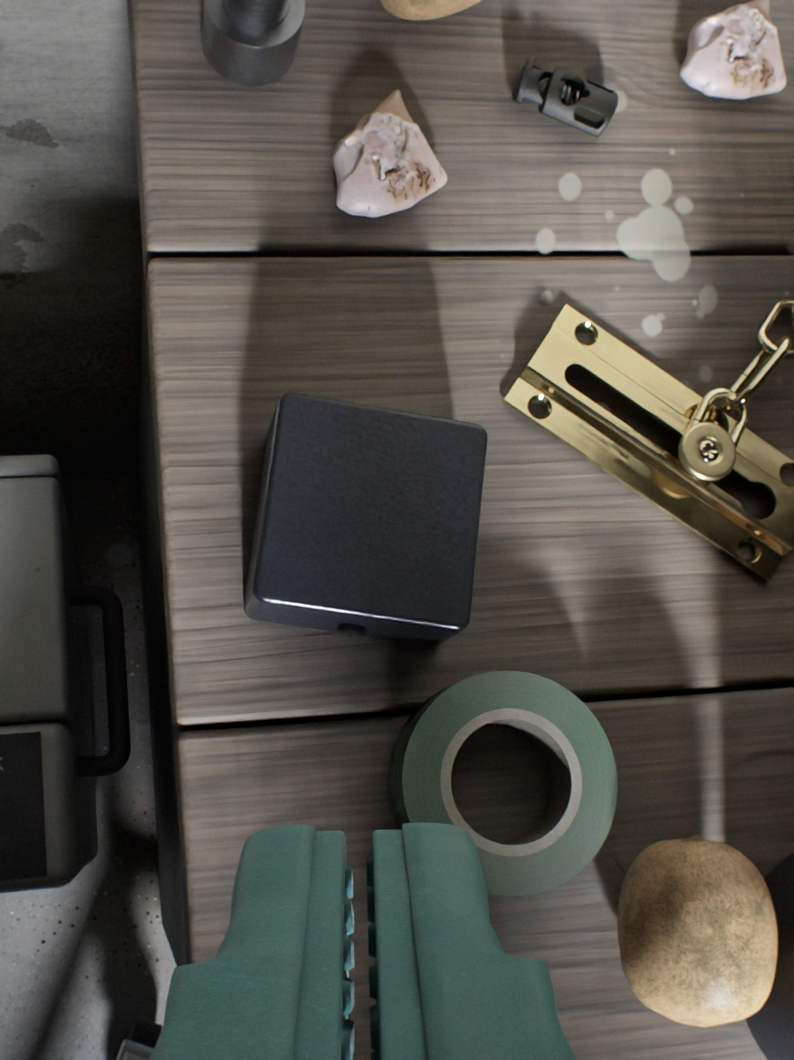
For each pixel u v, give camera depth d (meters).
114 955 1.111
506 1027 0.091
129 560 1.176
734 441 0.378
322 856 0.126
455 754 0.338
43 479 0.643
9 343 0.856
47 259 0.735
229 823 0.343
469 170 0.391
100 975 1.106
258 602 0.328
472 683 0.342
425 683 0.359
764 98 0.415
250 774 0.346
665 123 0.407
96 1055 1.093
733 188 0.407
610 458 0.379
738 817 0.369
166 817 0.832
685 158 0.406
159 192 0.372
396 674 0.358
